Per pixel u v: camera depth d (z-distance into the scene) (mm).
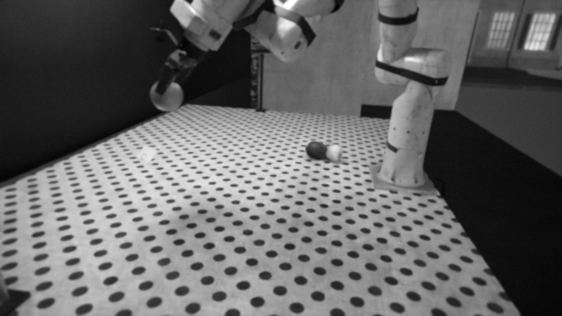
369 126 1854
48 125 1207
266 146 1450
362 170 1235
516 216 2628
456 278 695
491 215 2625
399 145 1068
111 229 808
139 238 778
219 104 3025
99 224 826
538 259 2116
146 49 1781
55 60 1211
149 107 1863
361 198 1020
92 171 1124
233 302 606
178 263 701
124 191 997
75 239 765
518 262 2077
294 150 1416
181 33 2162
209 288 637
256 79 4158
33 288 620
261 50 1959
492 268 2010
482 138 4721
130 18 1621
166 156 1285
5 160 1060
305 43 770
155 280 651
